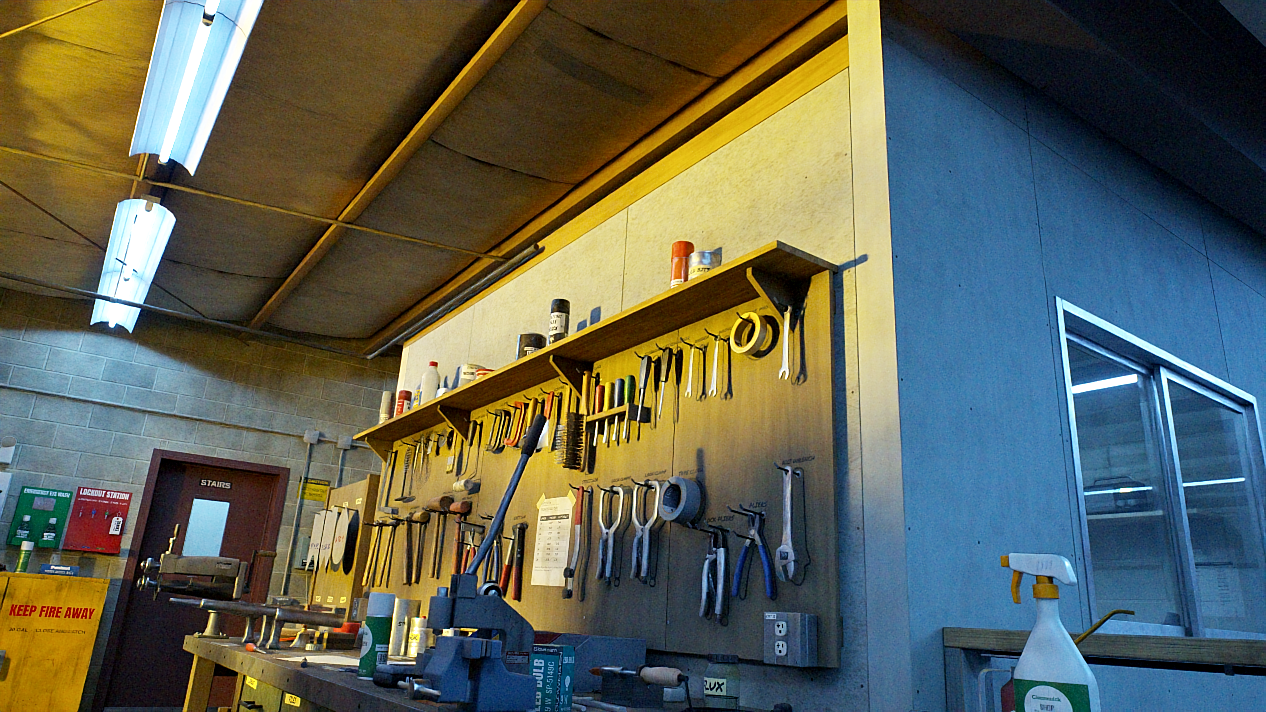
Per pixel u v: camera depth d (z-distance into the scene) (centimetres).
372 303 621.7
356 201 424.2
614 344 247.9
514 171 426.4
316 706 203.5
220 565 347.0
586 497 251.5
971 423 181.9
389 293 599.5
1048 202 230.1
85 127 370.6
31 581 510.5
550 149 401.2
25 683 497.7
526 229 494.5
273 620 292.1
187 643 343.2
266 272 554.0
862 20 202.9
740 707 177.6
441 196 446.4
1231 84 306.6
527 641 183.9
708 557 197.2
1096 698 104.8
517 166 417.1
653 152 381.3
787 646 166.0
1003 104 227.1
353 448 695.3
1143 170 279.8
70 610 518.8
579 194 446.1
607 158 418.2
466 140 391.5
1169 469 248.1
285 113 367.3
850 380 179.7
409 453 382.4
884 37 197.0
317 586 453.1
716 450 206.2
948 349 183.0
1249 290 319.2
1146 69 252.8
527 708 132.1
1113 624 209.9
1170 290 269.9
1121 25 248.2
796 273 191.5
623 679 174.6
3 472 540.3
